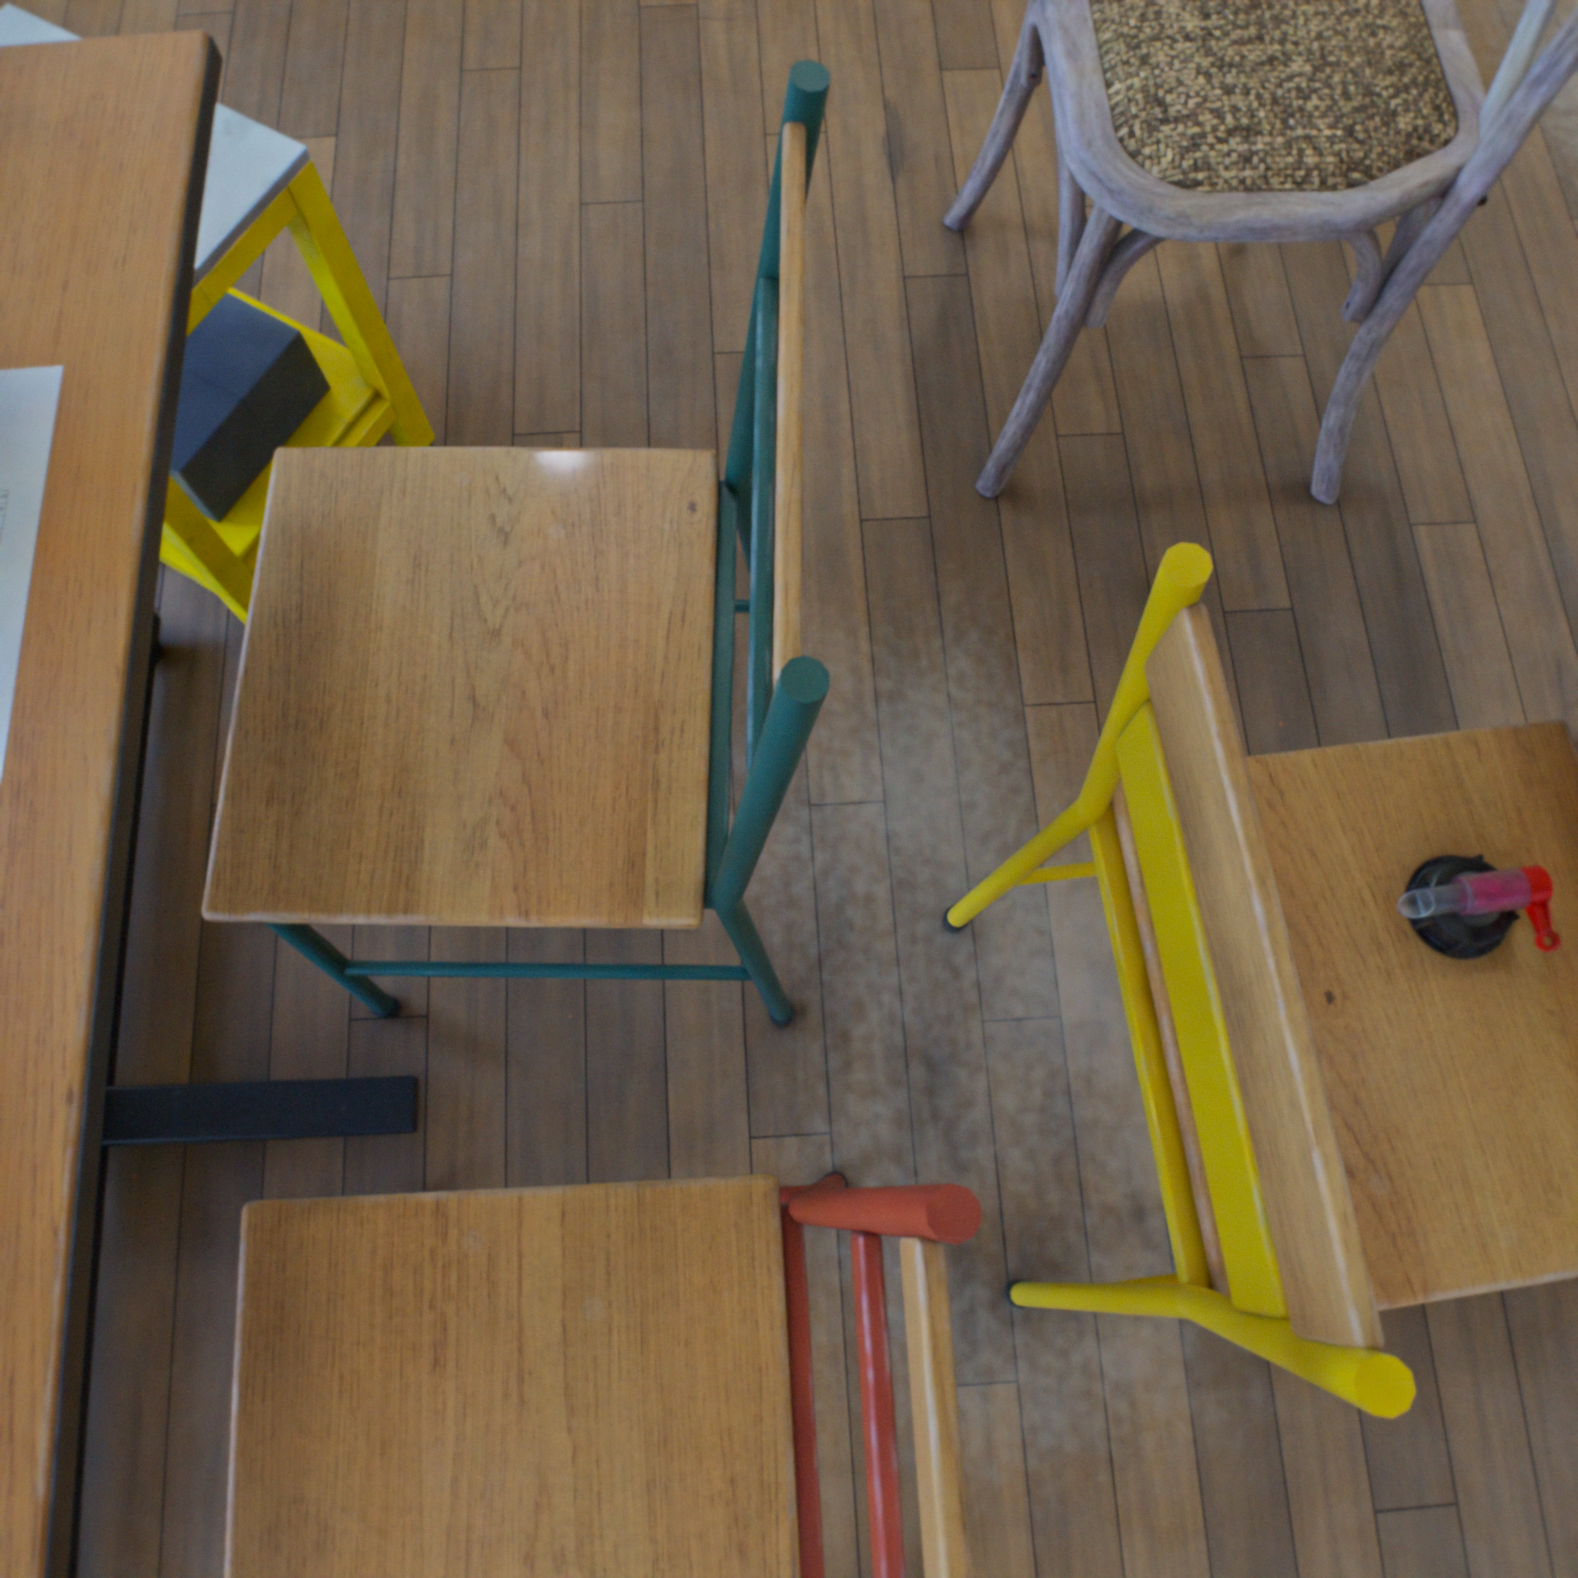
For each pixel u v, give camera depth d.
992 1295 1.246
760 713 0.683
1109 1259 1.257
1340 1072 0.861
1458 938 0.867
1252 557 1.497
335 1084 1.253
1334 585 1.486
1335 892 0.900
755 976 1.107
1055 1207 1.272
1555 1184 0.838
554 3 1.765
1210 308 1.606
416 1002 1.333
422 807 0.918
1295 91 1.095
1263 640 1.464
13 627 0.643
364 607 0.966
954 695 1.441
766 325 0.760
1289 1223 0.530
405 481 1.000
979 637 1.464
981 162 1.516
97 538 0.659
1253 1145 0.562
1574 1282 1.249
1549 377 1.578
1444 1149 0.846
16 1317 0.542
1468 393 1.570
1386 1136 0.848
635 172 1.670
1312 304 1.610
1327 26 1.119
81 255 0.716
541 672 0.950
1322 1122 0.502
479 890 0.899
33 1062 0.576
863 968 1.346
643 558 0.980
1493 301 1.614
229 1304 1.240
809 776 1.411
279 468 1.004
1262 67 1.101
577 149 1.682
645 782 0.924
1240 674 1.451
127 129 0.744
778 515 0.586
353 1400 0.797
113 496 0.667
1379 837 0.913
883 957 1.350
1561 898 0.899
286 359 1.297
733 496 1.015
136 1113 1.226
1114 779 0.830
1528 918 0.895
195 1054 1.316
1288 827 0.915
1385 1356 0.456
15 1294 0.545
